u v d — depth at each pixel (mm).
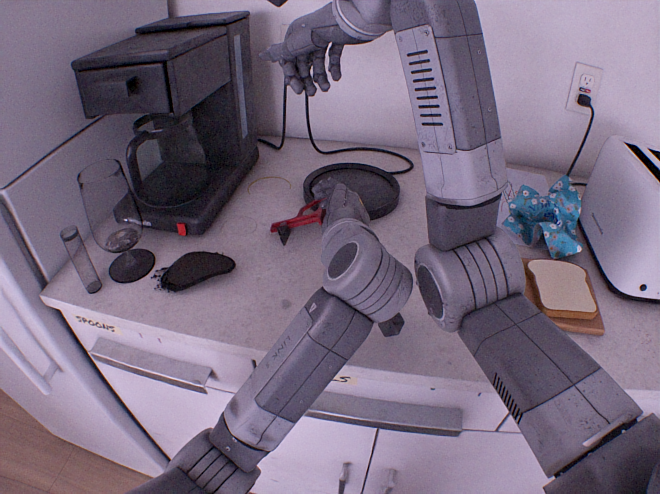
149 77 466
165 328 497
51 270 557
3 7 392
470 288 345
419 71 278
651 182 469
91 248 619
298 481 854
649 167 538
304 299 546
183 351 546
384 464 689
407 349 484
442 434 504
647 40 629
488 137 292
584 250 642
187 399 657
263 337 494
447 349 484
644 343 475
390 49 781
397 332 455
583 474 197
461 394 491
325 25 340
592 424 216
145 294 542
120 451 938
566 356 272
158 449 953
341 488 705
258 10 765
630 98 713
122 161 717
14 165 450
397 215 705
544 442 242
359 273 347
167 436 840
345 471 699
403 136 907
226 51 597
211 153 741
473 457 620
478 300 348
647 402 453
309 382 367
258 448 365
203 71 539
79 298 528
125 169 732
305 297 549
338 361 371
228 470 388
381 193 731
